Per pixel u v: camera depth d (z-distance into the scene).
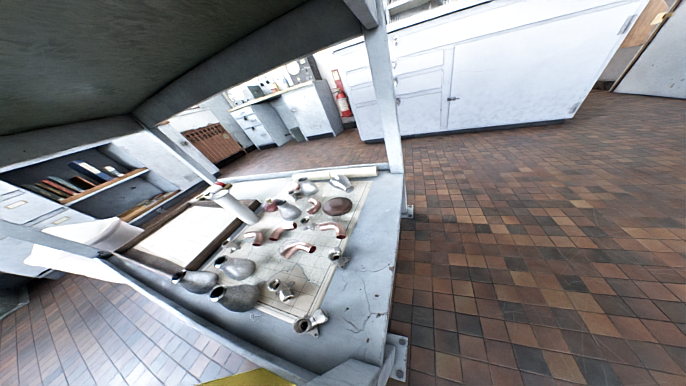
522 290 0.399
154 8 0.188
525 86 0.982
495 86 1.027
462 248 0.547
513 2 0.720
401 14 1.386
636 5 0.617
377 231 0.375
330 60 1.838
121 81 0.348
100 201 1.384
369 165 0.602
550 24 0.739
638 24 0.689
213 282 0.342
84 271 0.592
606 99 1.322
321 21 0.287
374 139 1.664
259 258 0.386
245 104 2.102
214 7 0.220
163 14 0.202
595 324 0.307
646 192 0.518
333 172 0.605
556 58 0.836
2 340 0.632
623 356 0.260
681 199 0.462
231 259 0.326
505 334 0.338
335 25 0.289
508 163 0.875
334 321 0.239
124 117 0.600
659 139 0.723
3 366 0.521
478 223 0.612
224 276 0.362
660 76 1.095
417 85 1.145
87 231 0.591
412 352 0.354
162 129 1.491
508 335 0.335
